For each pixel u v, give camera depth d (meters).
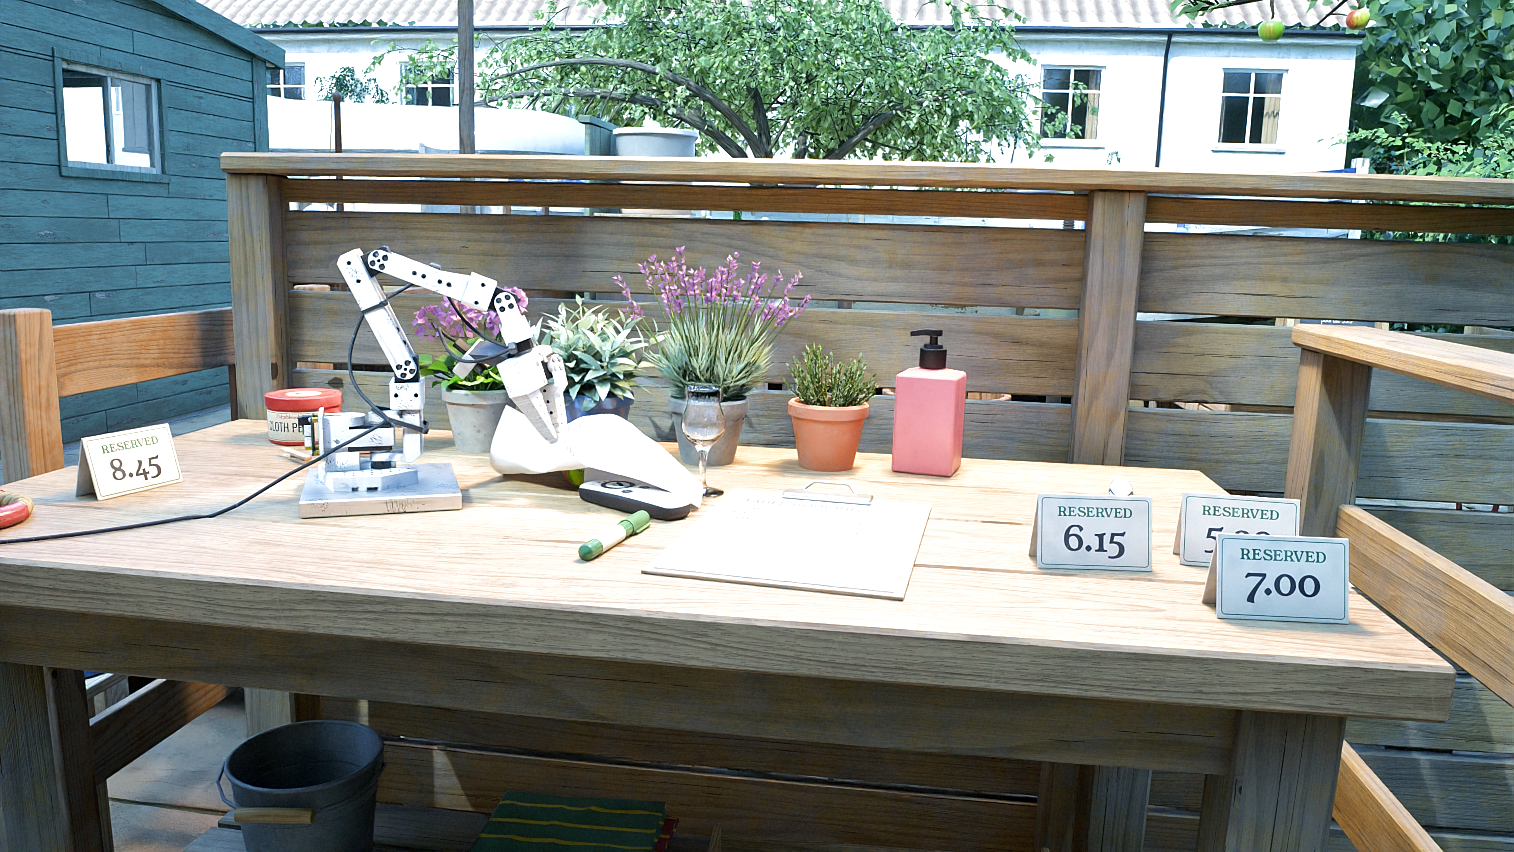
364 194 1.622
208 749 2.194
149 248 5.501
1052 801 1.585
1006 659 0.791
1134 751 0.860
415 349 1.654
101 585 0.889
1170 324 1.492
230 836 1.437
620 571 0.921
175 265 5.715
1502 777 1.536
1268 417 1.495
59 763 1.386
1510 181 1.341
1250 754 0.827
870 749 1.665
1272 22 3.190
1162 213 1.468
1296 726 0.818
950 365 1.545
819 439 1.323
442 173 1.536
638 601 0.847
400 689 0.943
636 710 0.915
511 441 1.197
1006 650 0.789
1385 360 1.120
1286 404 1.489
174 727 1.629
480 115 9.126
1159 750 0.857
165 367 1.572
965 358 1.540
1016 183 1.428
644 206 1.566
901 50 13.633
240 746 1.325
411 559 0.936
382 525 1.040
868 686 0.882
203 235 5.939
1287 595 0.837
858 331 1.555
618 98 12.980
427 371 1.399
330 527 1.027
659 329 1.595
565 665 0.917
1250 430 1.502
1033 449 1.549
